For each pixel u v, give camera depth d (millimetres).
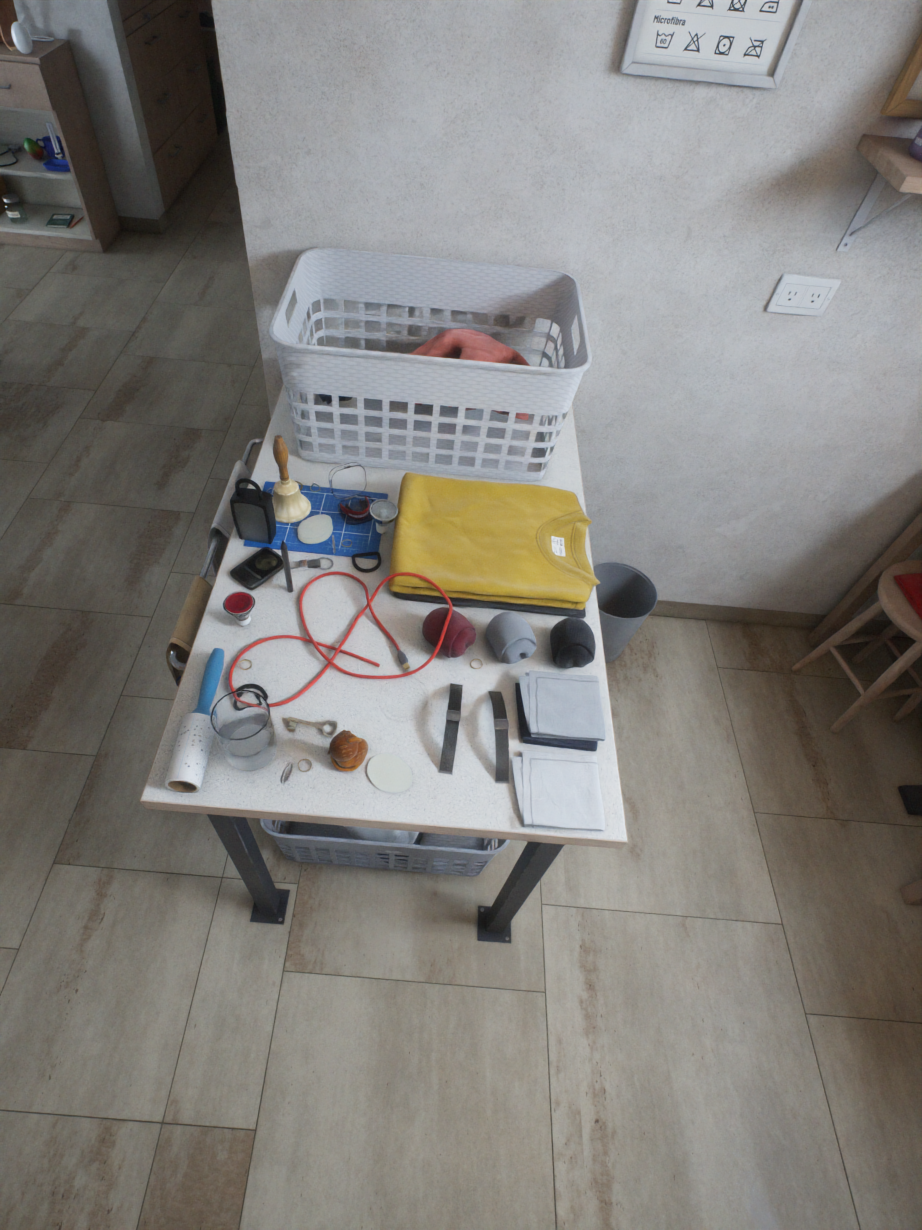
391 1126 1315
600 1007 1469
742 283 1329
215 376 2841
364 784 901
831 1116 1377
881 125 1112
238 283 3348
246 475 1338
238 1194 1238
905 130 1116
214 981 1449
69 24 2936
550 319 1375
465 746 947
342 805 881
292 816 878
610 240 1280
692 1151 1324
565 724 953
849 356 1437
